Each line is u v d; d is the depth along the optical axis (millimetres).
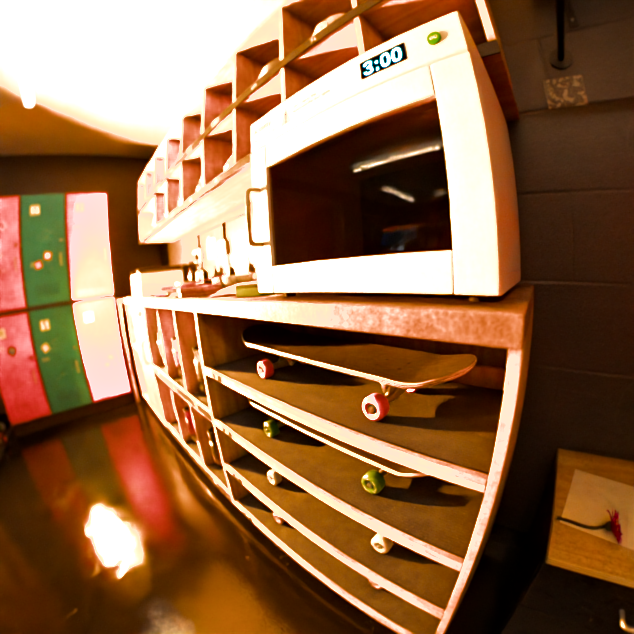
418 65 300
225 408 979
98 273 1857
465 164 297
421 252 366
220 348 955
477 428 452
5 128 1099
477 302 360
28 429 1469
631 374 456
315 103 437
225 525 966
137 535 849
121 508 980
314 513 737
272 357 1009
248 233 572
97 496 1022
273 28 714
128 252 2375
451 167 310
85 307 1799
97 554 710
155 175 1626
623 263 446
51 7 545
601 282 493
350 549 600
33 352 1498
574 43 375
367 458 561
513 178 525
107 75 1101
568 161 489
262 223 593
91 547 733
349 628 549
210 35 1047
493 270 302
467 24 463
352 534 649
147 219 2097
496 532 748
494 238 293
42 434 1480
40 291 1522
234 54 821
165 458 1406
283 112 495
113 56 976
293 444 793
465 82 265
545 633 320
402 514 497
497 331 280
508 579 592
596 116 406
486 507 318
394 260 395
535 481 656
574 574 296
